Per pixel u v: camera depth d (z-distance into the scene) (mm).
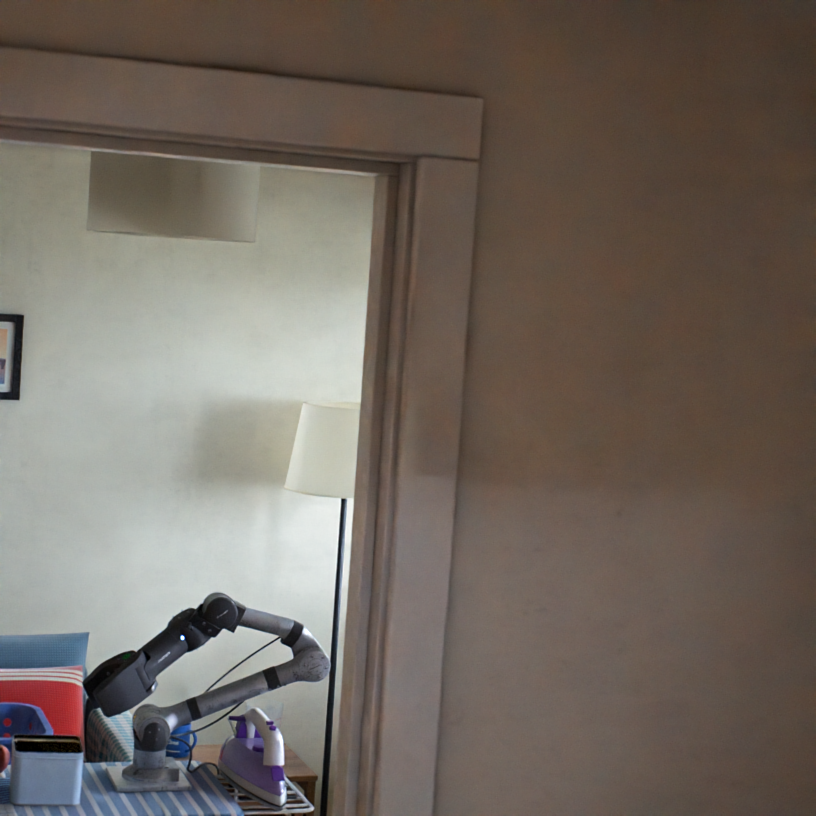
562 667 1724
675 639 1763
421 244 1623
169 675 5617
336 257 5679
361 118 1593
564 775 1735
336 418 5381
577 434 1708
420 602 1653
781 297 1769
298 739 5779
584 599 1726
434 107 1615
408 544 1644
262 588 5694
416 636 1654
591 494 1718
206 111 1546
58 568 5471
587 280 1697
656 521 1744
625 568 1737
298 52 1584
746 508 1776
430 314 1631
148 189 3397
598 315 1704
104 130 1534
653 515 1742
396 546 1641
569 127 1677
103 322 5451
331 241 5669
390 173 1650
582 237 1691
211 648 5655
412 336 1628
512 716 1711
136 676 3446
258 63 1573
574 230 1688
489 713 1703
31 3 1504
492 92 1648
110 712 3425
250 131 1561
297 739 5778
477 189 1652
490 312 1667
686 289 1733
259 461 5654
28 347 5383
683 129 1717
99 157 3462
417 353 1630
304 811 3505
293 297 5644
